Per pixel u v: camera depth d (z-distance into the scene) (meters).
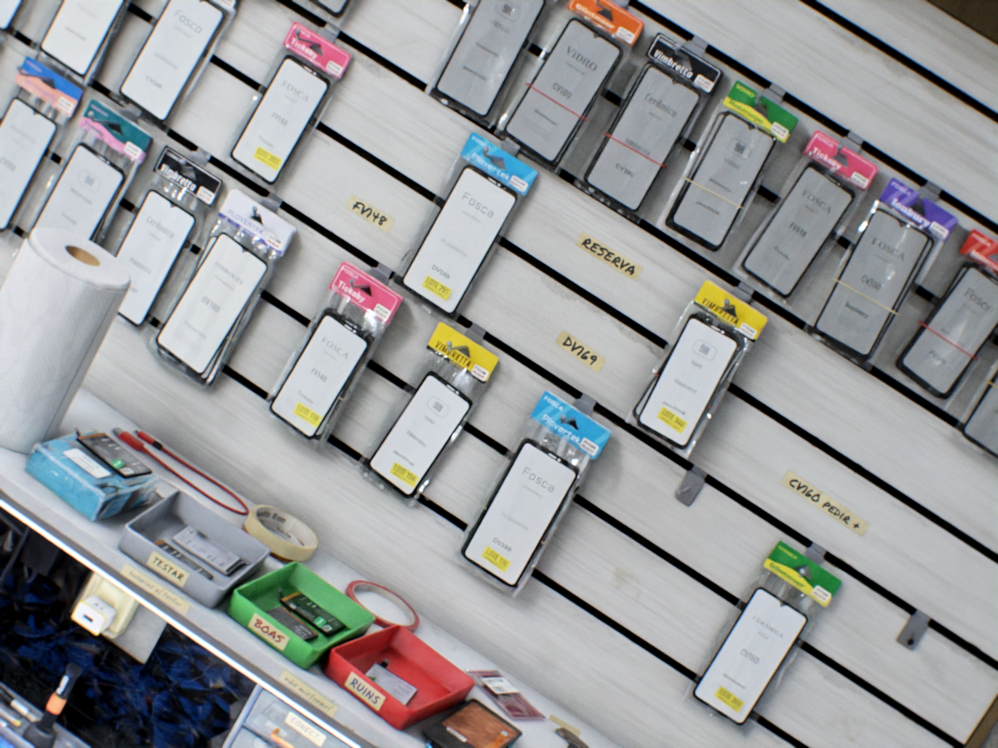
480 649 3.085
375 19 2.991
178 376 3.132
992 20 2.798
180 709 3.219
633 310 2.966
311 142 3.037
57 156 3.147
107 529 2.856
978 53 2.812
